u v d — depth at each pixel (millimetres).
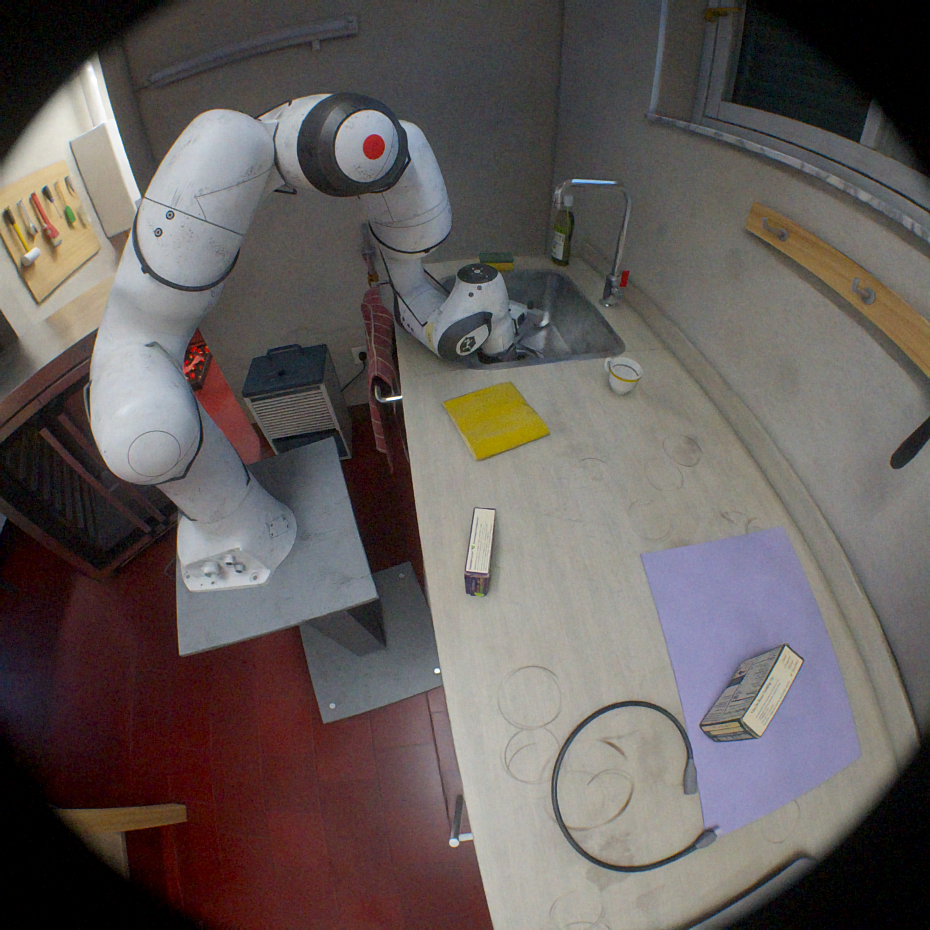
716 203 528
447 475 573
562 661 402
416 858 774
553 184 1152
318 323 1440
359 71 778
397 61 774
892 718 257
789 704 326
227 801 836
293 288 1299
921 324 236
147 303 266
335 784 920
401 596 1327
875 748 250
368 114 249
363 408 1842
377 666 1168
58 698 932
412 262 595
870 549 353
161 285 258
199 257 268
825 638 369
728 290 570
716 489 541
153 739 928
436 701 1105
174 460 291
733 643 390
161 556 1416
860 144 280
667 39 452
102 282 1128
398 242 449
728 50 407
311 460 691
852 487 385
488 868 257
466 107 920
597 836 271
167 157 219
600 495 543
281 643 1217
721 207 520
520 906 225
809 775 260
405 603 1310
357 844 795
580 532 507
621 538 498
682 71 508
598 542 496
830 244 342
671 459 581
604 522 515
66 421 855
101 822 456
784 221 394
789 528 486
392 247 463
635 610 434
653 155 639
